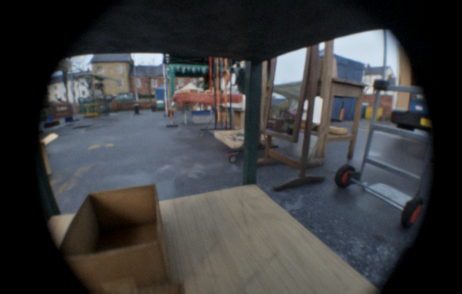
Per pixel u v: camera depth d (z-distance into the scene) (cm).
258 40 32.8
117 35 26.8
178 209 49.0
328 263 31.5
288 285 27.6
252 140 59.8
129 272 22.4
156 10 20.0
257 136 60.1
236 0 18.6
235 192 58.7
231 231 40.9
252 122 57.8
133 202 39.2
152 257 23.4
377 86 92.1
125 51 36.9
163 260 24.3
